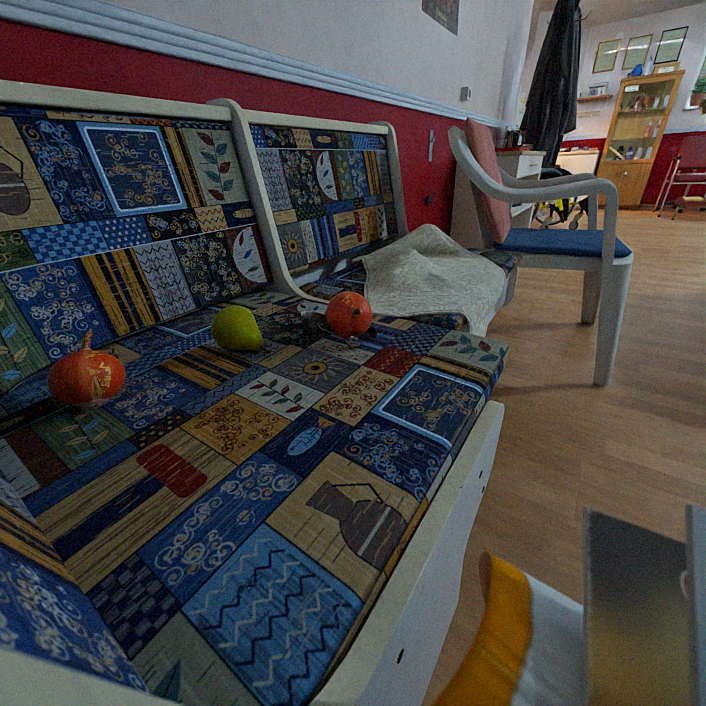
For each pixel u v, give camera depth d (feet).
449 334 1.822
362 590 0.750
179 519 0.892
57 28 1.814
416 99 4.985
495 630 0.335
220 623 0.689
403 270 2.515
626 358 4.272
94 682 0.216
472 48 6.219
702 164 13.412
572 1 6.930
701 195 14.890
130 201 1.786
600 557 0.367
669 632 0.307
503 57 7.685
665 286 6.508
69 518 0.910
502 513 2.470
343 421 1.212
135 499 0.953
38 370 1.509
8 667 0.166
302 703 0.600
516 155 6.052
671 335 4.758
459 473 1.071
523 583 0.398
